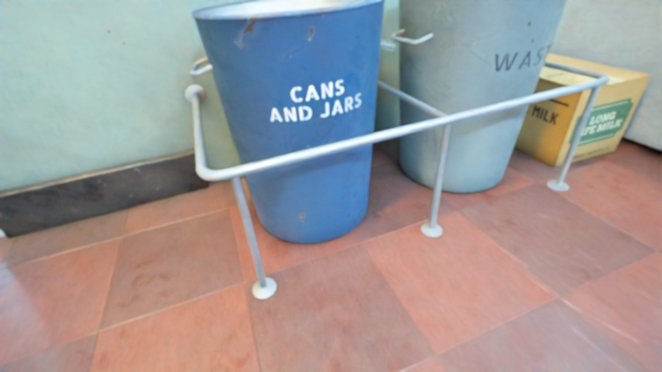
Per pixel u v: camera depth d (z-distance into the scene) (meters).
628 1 0.760
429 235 0.613
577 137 0.646
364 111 0.511
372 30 0.451
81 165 0.706
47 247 0.671
